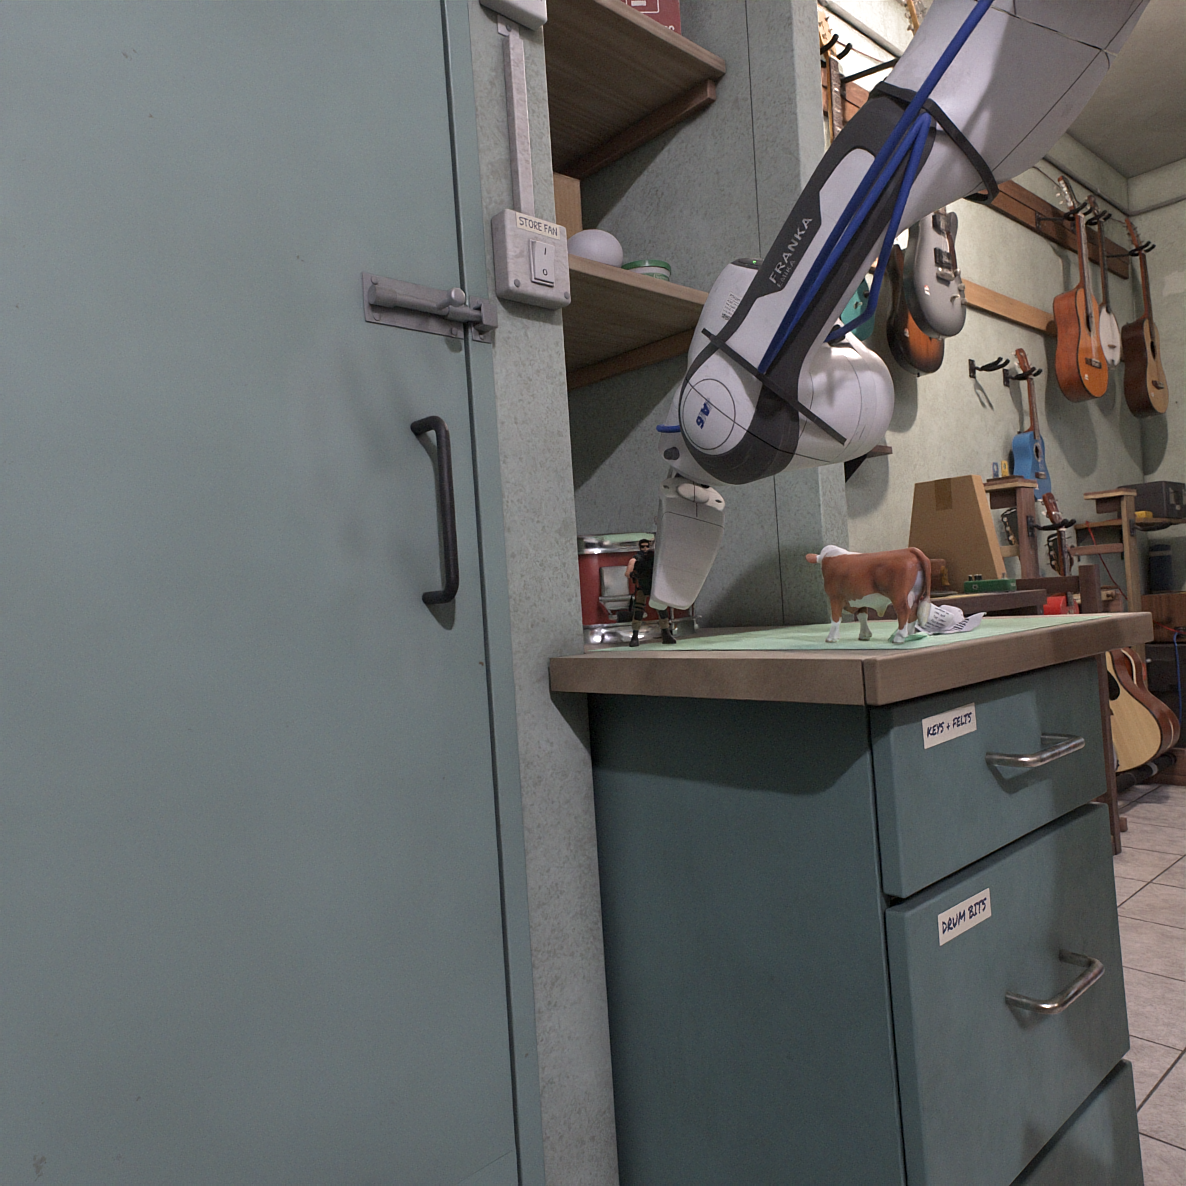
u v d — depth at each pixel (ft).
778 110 3.812
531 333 2.715
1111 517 14.454
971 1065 2.243
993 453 11.670
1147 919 7.200
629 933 2.749
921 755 2.166
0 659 1.763
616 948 2.795
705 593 4.213
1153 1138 4.506
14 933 1.760
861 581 2.281
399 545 2.364
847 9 9.685
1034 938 2.529
